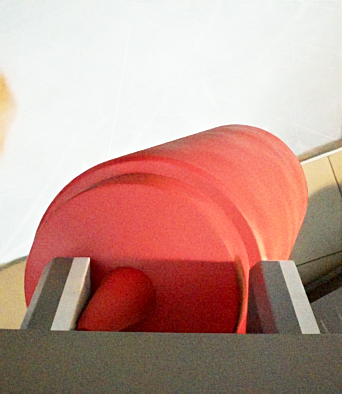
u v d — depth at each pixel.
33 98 0.491
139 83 0.473
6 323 1.517
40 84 0.490
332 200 1.348
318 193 1.353
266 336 0.126
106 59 0.478
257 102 0.456
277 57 0.452
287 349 0.123
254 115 0.457
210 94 0.463
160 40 0.469
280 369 0.118
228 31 0.458
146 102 0.473
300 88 0.450
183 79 0.467
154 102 0.472
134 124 0.476
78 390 0.113
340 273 1.174
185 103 0.467
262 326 0.160
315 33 0.446
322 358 0.121
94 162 0.483
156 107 0.472
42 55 0.488
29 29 0.490
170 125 0.470
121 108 0.477
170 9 0.466
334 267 1.353
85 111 0.483
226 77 0.460
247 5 0.455
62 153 0.488
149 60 0.471
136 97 0.474
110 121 0.479
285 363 0.119
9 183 0.499
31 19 0.489
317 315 1.170
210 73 0.462
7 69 0.495
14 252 0.500
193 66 0.465
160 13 0.468
